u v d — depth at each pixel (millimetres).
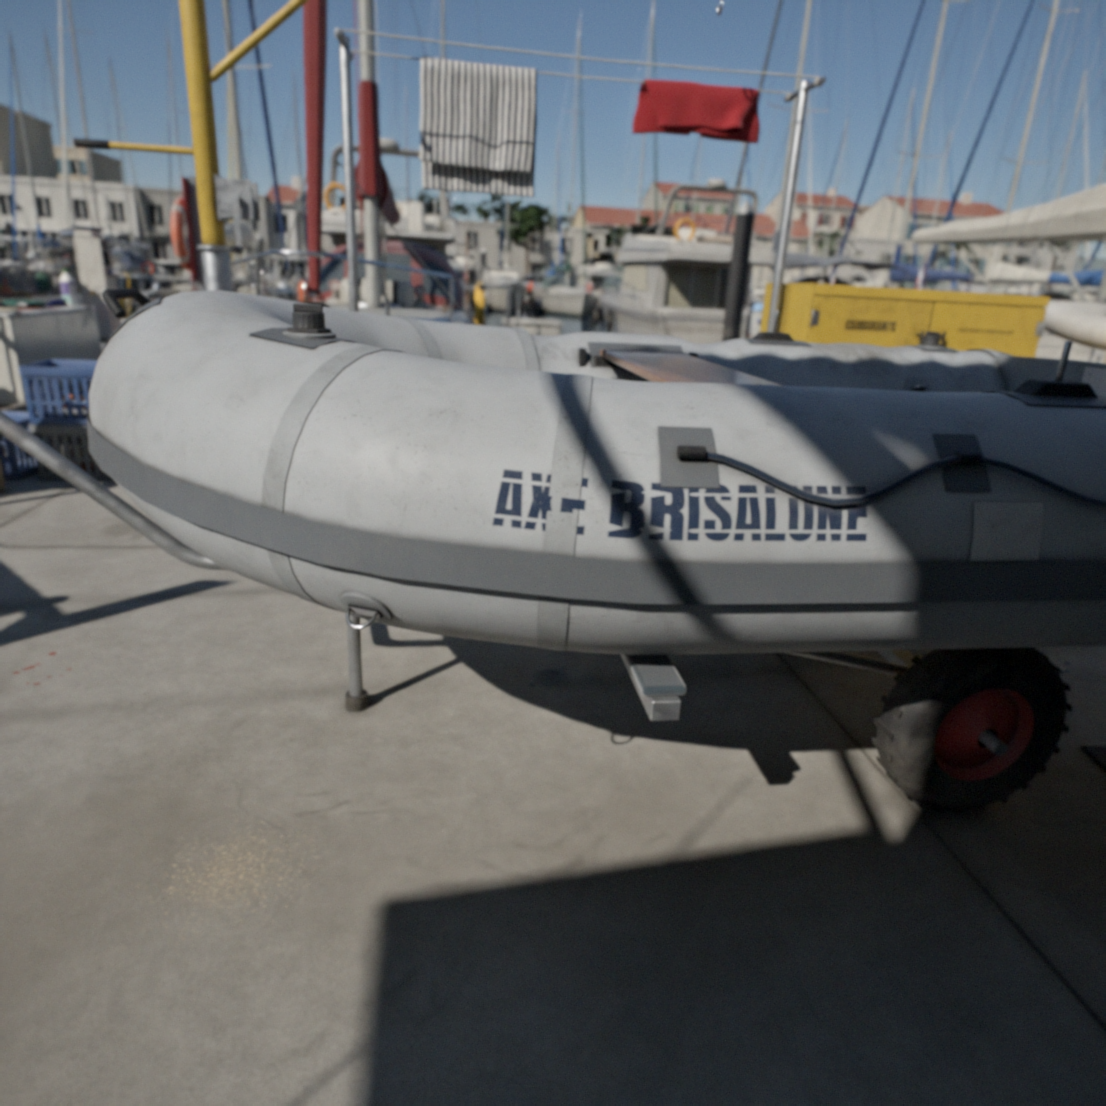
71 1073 888
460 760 1501
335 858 1234
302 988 1008
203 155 2880
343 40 2845
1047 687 1336
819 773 1521
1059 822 1414
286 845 1254
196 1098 868
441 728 1604
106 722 1563
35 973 1009
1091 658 2089
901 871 1271
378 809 1352
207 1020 958
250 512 949
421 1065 918
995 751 1316
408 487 889
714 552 896
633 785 1454
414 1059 924
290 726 1583
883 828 1373
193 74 2793
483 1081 903
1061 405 1049
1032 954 1122
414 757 1503
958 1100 911
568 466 884
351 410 923
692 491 887
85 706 1614
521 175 3324
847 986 1054
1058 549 963
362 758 1491
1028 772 1395
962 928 1162
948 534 935
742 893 1207
